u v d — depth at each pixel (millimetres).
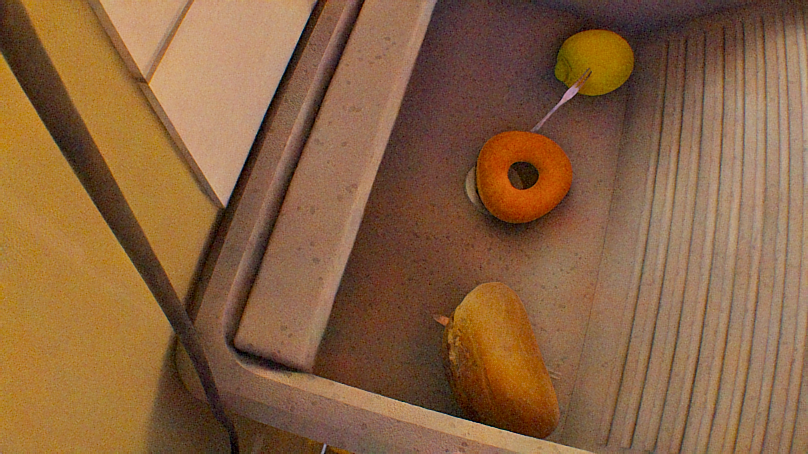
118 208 123
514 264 659
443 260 661
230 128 350
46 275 221
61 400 249
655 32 724
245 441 588
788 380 448
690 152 615
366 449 341
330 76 417
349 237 388
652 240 617
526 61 738
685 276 568
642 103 699
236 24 314
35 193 202
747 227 535
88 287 255
